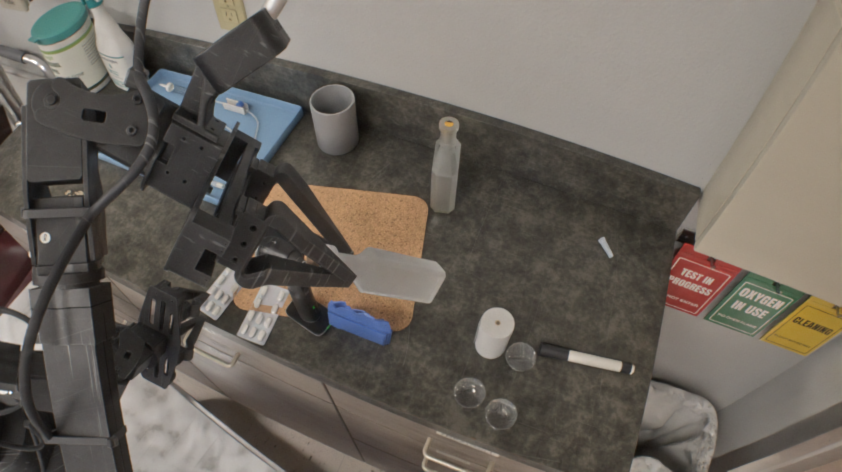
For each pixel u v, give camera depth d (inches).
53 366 10.94
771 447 39.17
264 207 12.00
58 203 10.58
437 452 34.08
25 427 24.65
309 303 27.59
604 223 33.82
